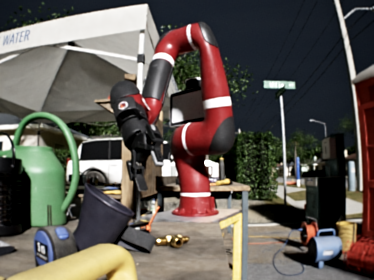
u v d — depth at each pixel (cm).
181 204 113.4
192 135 102.9
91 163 739.5
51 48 353.3
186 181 112.8
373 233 259.3
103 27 190.5
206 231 62.3
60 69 414.3
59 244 29.1
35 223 58.5
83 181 467.9
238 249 120.9
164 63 96.0
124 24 188.4
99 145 756.7
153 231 62.3
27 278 10.8
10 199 47.9
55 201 62.4
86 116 504.4
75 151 66.1
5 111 414.4
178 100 125.6
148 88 90.6
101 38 297.9
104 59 397.8
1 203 47.9
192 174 112.6
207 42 95.2
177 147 109.2
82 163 742.1
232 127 98.6
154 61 96.7
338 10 942.8
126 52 305.4
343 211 357.3
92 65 402.4
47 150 65.5
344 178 364.4
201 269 35.8
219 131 96.7
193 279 32.0
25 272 11.4
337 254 219.9
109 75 422.3
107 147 752.8
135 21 187.5
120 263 17.9
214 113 96.7
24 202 58.5
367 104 280.5
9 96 406.5
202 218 102.0
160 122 314.4
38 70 380.6
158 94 89.9
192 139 102.8
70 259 14.4
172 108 127.6
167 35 102.2
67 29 194.0
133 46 281.3
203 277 32.6
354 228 253.5
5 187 50.2
